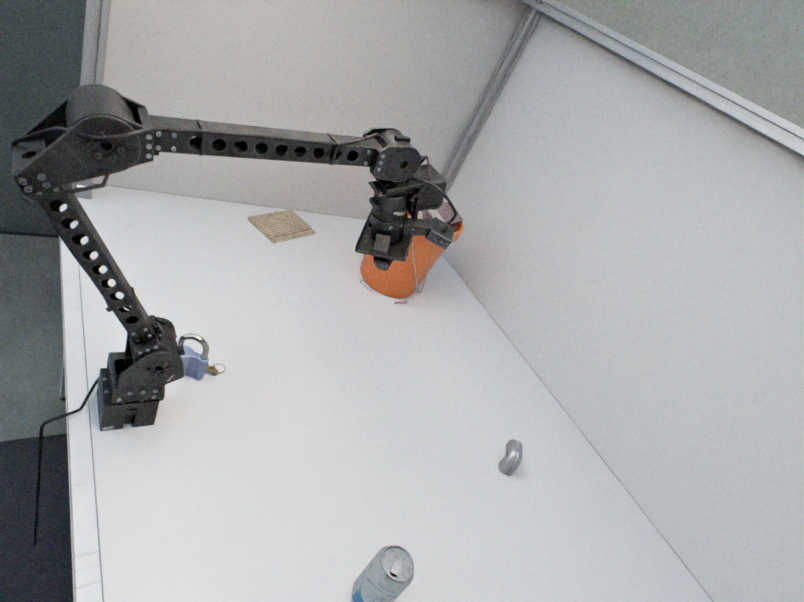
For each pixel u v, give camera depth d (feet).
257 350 3.784
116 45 3.858
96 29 3.654
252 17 4.138
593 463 4.444
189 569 2.491
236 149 2.221
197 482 2.836
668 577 3.792
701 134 3.930
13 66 6.102
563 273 4.915
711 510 3.821
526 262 5.281
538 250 5.160
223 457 3.016
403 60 4.980
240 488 2.915
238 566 2.595
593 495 4.130
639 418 4.281
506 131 5.538
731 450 3.721
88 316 3.376
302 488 3.080
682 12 4.264
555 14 4.891
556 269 4.981
